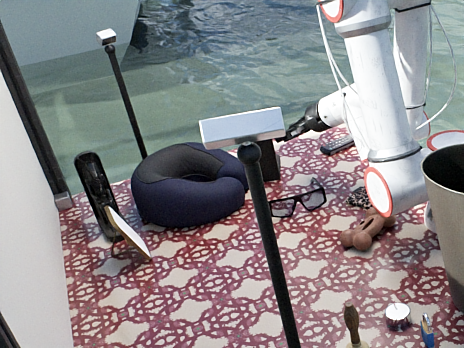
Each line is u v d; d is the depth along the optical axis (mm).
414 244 1458
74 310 1354
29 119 1630
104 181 1594
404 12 1337
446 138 1430
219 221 1614
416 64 1421
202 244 1531
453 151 1216
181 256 1495
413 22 1348
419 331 1214
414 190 1346
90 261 1508
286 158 1883
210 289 1378
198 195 1558
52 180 1720
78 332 1291
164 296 1370
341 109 1521
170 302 1351
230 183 1619
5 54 1529
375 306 1286
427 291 1312
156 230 1602
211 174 1722
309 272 1401
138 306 1348
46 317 1100
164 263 1476
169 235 1577
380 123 1306
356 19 1225
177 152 1710
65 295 1373
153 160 1666
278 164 1812
